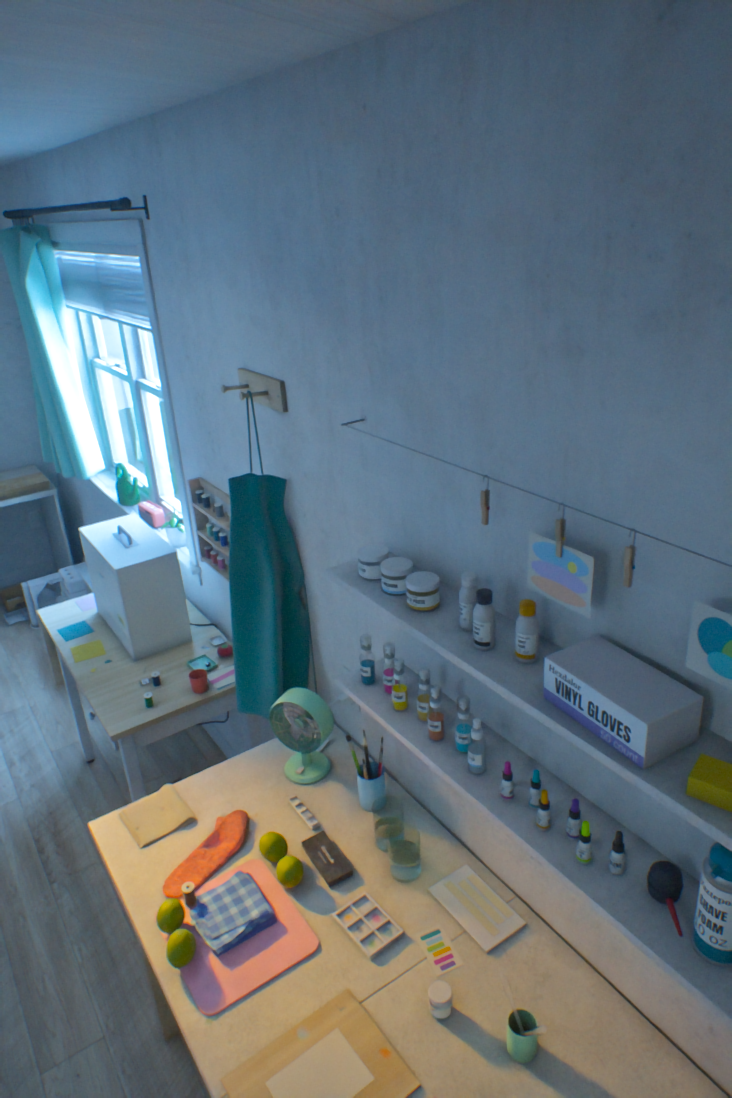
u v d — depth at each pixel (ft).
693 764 3.436
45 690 12.833
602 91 3.210
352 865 5.769
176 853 5.983
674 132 2.998
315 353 5.803
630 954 4.598
